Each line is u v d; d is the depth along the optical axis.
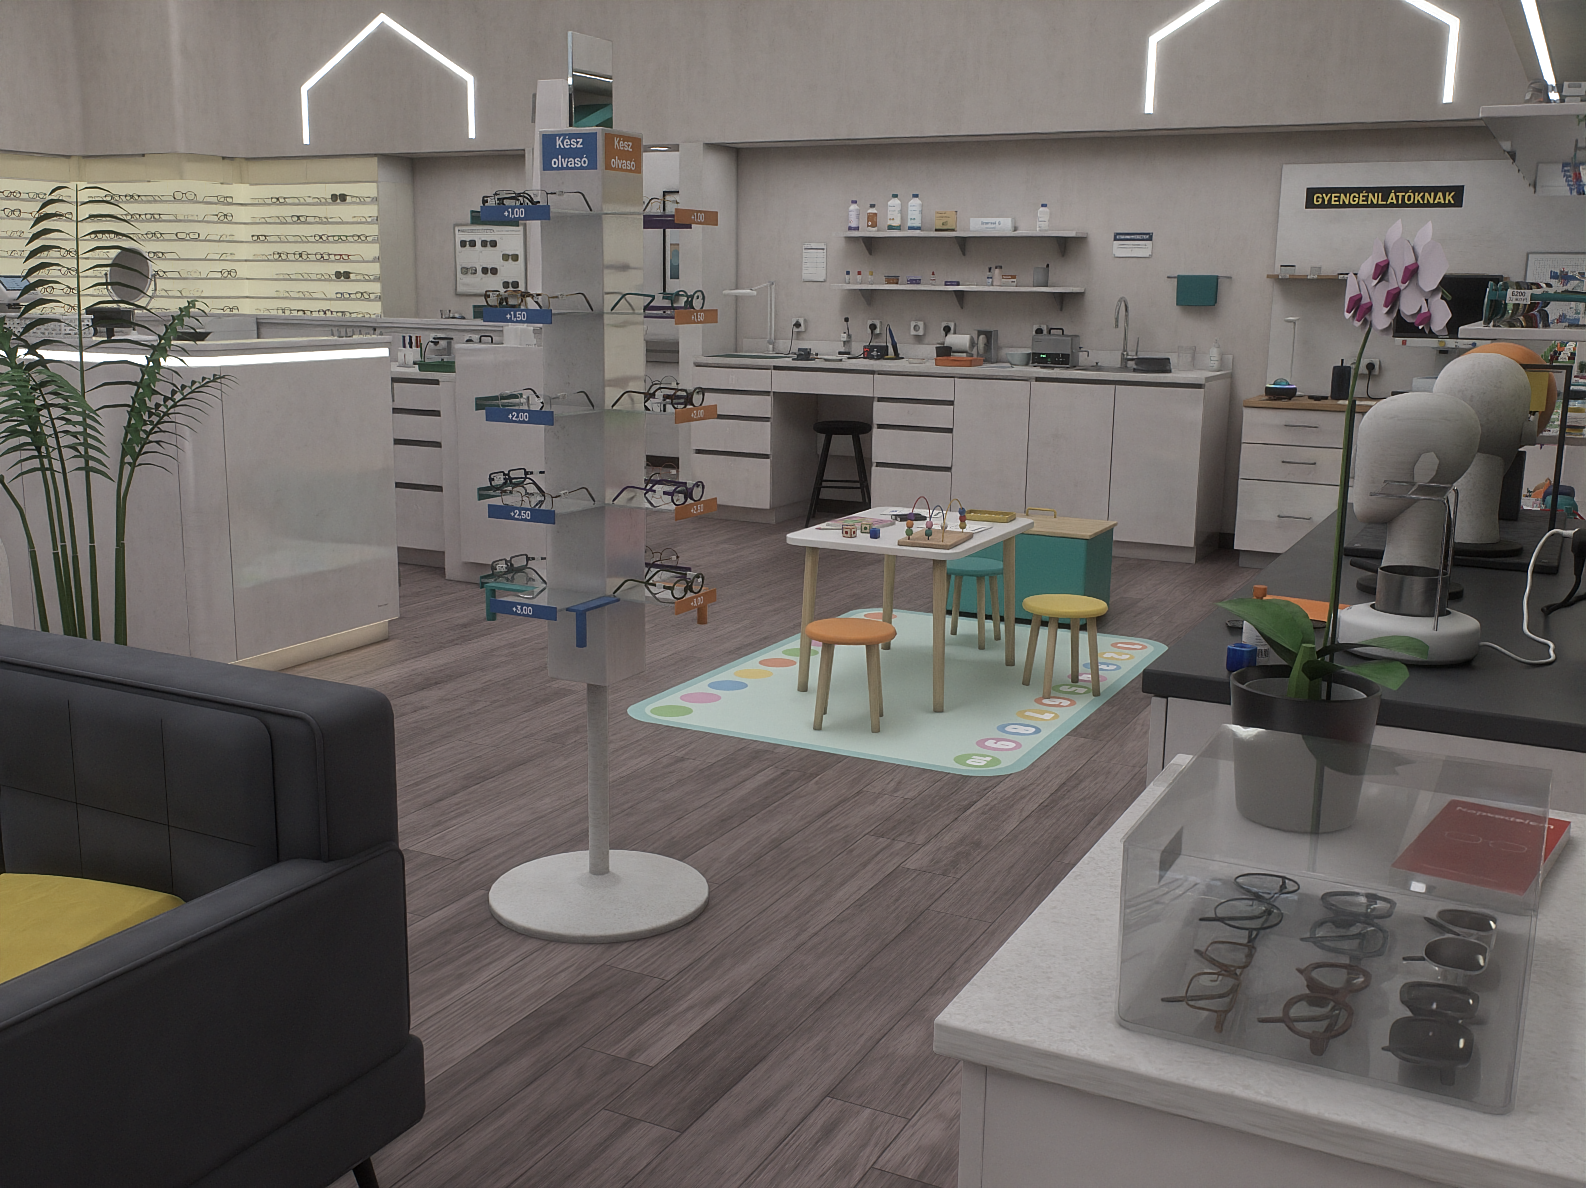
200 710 2.026
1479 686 1.742
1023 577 6.113
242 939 1.833
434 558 7.173
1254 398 7.339
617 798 4.043
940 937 3.217
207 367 4.822
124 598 3.182
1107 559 6.256
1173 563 7.502
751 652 5.626
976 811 3.979
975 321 8.366
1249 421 7.250
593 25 8.729
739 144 8.609
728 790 4.117
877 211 8.521
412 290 10.061
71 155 10.118
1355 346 7.475
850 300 8.685
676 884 3.407
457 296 9.951
